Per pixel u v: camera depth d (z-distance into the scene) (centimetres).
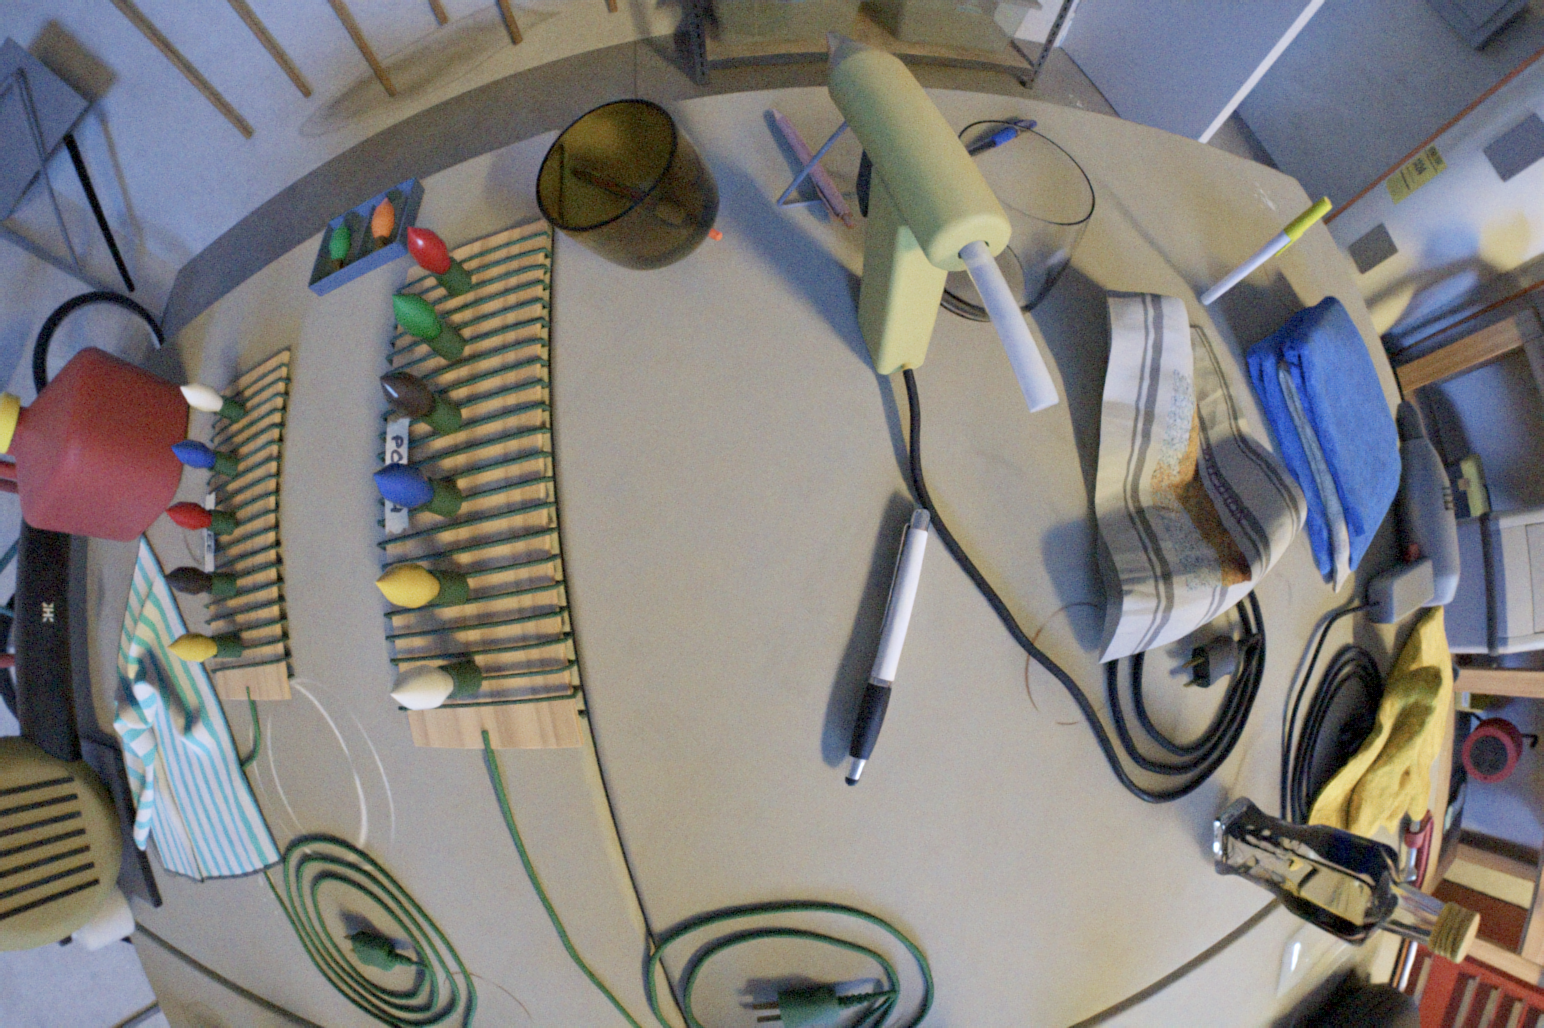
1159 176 31.5
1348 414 22.4
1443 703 20.4
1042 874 21.7
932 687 24.0
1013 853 22.1
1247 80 68.8
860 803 22.8
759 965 20.7
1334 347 22.8
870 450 26.1
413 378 19.9
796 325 27.4
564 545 25.2
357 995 17.4
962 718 23.7
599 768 23.7
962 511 25.6
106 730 19.6
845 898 21.7
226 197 108.3
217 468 22.0
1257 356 26.1
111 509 18.6
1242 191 32.4
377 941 18.6
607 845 22.2
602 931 21.0
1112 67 118.3
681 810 22.7
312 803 21.3
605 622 24.4
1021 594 24.8
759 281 27.9
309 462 25.8
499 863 21.6
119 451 17.8
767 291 27.8
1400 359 102.1
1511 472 53.8
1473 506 64.0
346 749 22.4
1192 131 99.5
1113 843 21.9
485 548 23.5
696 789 22.9
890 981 20.4
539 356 26.1
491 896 21.0
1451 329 70.8
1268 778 22.0
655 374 26.8
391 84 106.9
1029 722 23.6
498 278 26.3
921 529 24.3
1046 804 22.6
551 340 27.5
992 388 26.9
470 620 23.1
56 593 16.4
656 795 22.8
